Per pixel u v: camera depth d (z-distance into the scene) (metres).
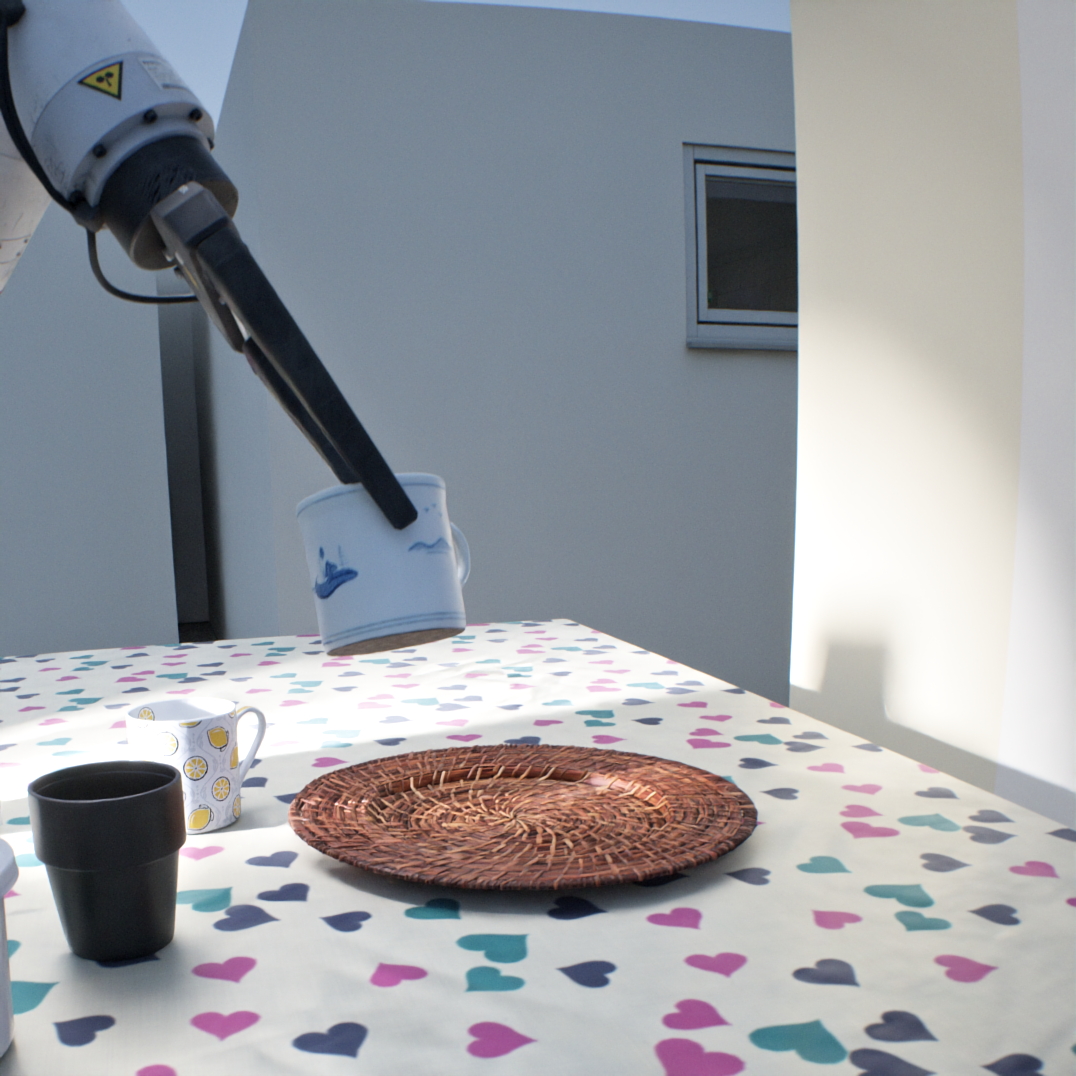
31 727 1.209
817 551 1.272
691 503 3.986
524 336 3.736
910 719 1.131
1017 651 0.962
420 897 0.709
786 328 3.895
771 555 4.088
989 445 0.965
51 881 0.629
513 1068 0.508
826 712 1.288
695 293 3.810
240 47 3.635
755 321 3.883
